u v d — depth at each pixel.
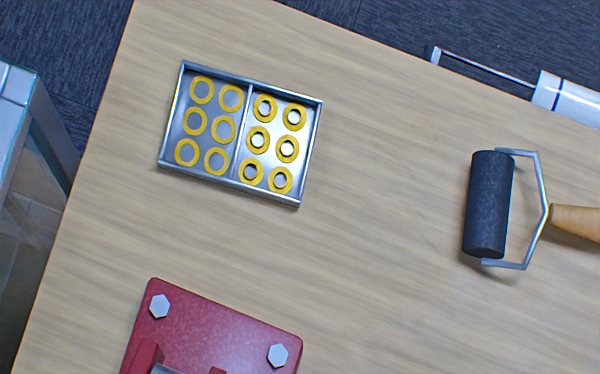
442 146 1.062
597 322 1.036
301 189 1.041
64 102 2.005
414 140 1.063
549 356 1.031
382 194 1.055
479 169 1.030
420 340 1.033
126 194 1.055
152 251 1.046
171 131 1.061
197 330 1.004
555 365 1.030
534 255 1.046
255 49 1.077
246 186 1.041
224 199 1.054
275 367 0.998
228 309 1.009
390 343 1.033
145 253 1.046
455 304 1.038
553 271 1.043
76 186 1.056
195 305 1.008
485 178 1.025
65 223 1.050
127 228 1.050
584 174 1.058
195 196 1.054
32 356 1.031
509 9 2.033
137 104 1.068
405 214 1.052
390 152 1.061
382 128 1.065
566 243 1.047
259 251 1.046
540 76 1.138
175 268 1.044
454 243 1.047
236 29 1.080
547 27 2.027
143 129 1.065
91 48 2.021
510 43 2.023
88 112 2.002
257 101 1.064
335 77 1.073
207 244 1.047
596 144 1.062
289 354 1.001
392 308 1.038
